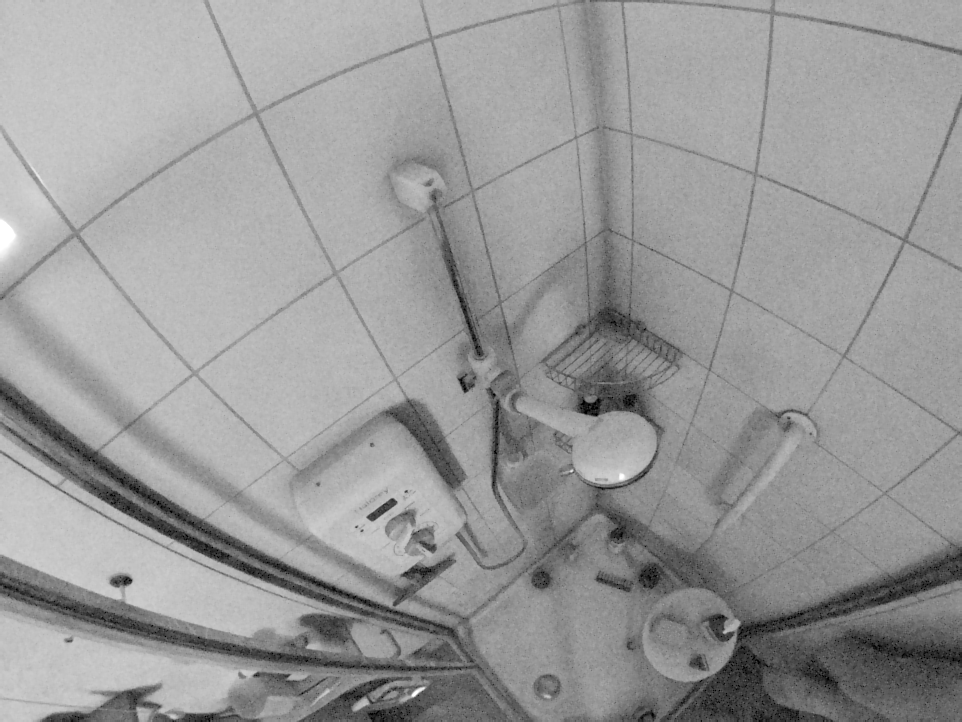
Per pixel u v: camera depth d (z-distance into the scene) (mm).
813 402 557
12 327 261
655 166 582
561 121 566
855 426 497
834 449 554
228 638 388
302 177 397
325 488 564
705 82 426
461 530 1048
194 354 412
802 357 537
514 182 575
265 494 577
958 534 375
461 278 518
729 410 753
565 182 636
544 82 511
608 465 404
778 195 439
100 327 326
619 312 889
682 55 425
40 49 185
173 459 448
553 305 781
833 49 277
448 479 870
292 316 472
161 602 543
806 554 737
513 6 421
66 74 208
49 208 248
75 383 327
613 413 458
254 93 322
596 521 1781
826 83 306
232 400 470
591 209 709
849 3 236
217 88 298
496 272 646
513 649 1474
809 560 736
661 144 547
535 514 1329
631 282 800
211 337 417
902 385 398
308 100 357
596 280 831
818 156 363
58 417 325
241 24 279
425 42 393
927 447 390
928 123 240
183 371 411
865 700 525
